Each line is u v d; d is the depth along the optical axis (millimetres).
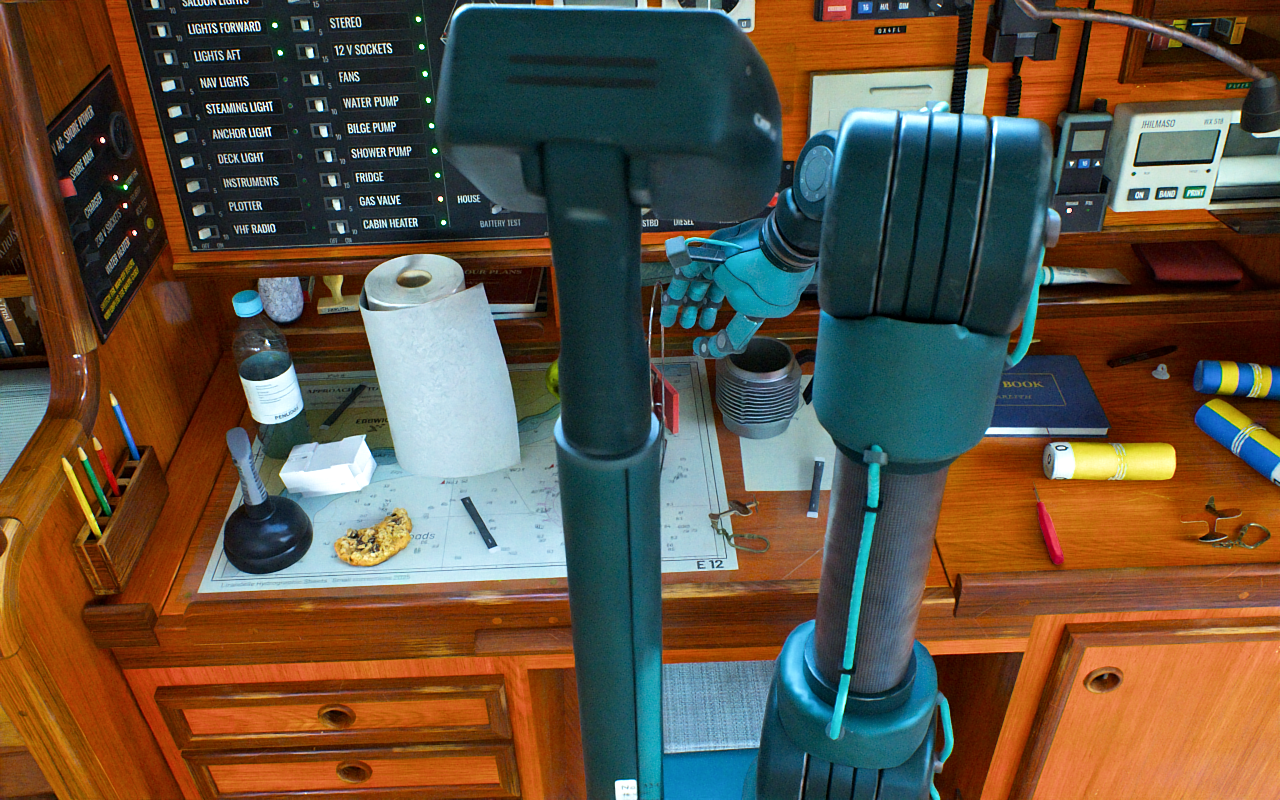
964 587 1132
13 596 999
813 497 1265
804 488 1291
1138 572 1131
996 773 1373
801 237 908
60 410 1140
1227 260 1615
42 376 1506
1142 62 1281
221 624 1151
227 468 1362
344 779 1331
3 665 1002
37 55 1099
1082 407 1367
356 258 1405
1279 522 1216
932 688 748
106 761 1186
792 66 1291
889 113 530
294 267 1407
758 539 1226
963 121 518
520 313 1608
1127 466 1254
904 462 586
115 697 1213
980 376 558
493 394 1297
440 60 1281
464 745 1293
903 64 1291
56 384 1153
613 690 618
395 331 1218
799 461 1330
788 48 1279
